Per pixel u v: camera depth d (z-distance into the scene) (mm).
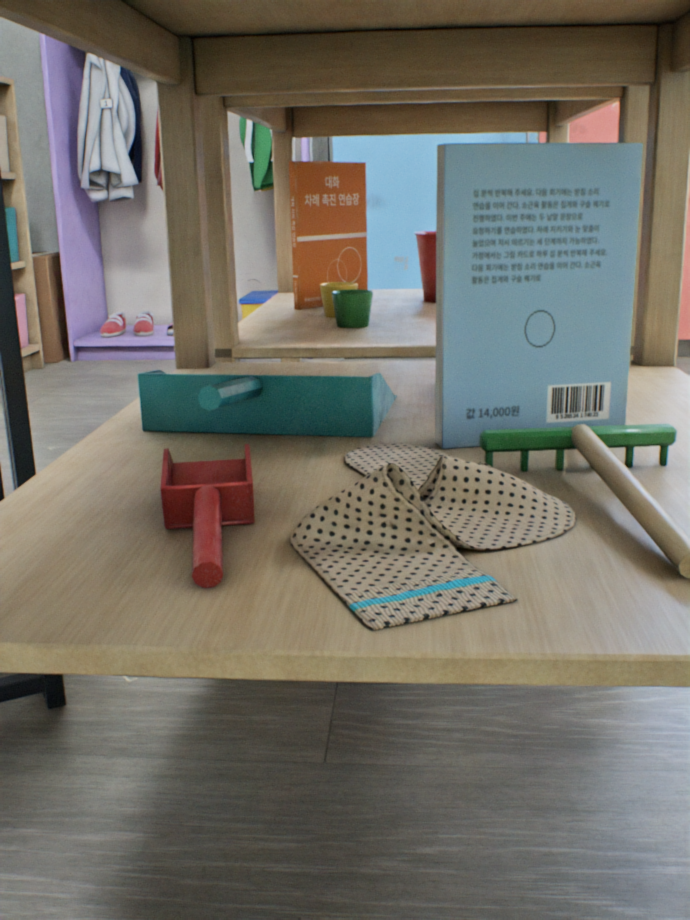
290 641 402
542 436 622
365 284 1644
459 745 854
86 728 893
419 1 794
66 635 411
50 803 780
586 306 680
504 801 773
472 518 540
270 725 894
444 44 927
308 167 1492
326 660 393
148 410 760
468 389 683
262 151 2753
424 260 1584
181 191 981
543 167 644
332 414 731
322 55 940
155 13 817
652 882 674
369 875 691
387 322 1369
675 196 943
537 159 642
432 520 487
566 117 1542
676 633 400
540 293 671
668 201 945
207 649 398
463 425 690
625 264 676
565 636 400
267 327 1345
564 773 808
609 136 2552
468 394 684
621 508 558
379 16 860
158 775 818
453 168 634
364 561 481
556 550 496
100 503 588
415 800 777
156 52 854
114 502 590
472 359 677
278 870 698
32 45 2986
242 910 658
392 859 707
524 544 502
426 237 1560
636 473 626
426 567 471
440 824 746
